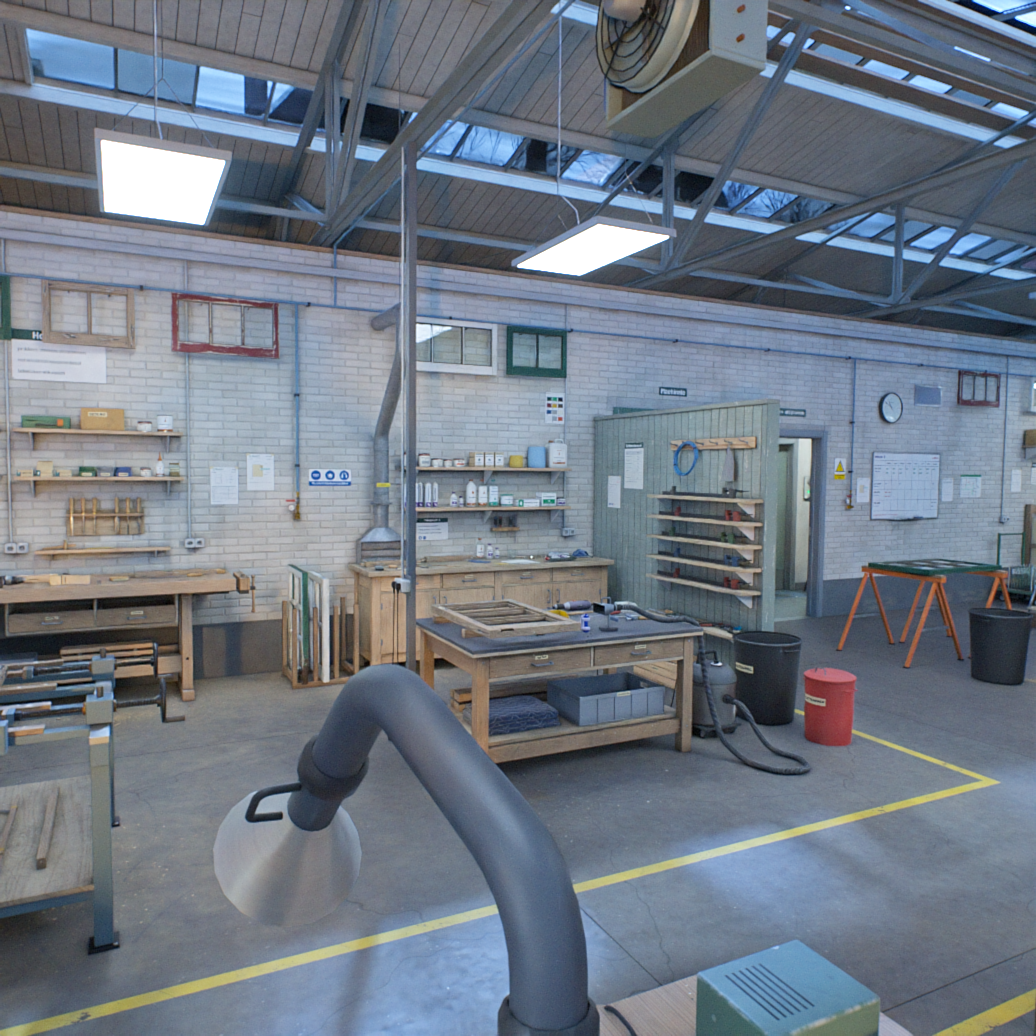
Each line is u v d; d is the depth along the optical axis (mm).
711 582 6297
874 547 9879
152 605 6140
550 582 7182
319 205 8728
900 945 2903
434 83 6996
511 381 7571
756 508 5984
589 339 7925
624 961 2793
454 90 4112
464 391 7364
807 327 9120
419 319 7010
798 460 11590
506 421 7569
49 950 2825
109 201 4596
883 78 7287
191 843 3640
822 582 9494
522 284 7569
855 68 7119
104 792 2811
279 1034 2417
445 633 4612
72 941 2880
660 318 8283
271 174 8090
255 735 5120
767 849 3634
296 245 6621
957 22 6573
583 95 7337
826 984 1087
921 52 3817
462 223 9382
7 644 5882
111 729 2900
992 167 5010
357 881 3318
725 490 6127
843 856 3574
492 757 4334
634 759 4756
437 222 9306
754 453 5993
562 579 7233
